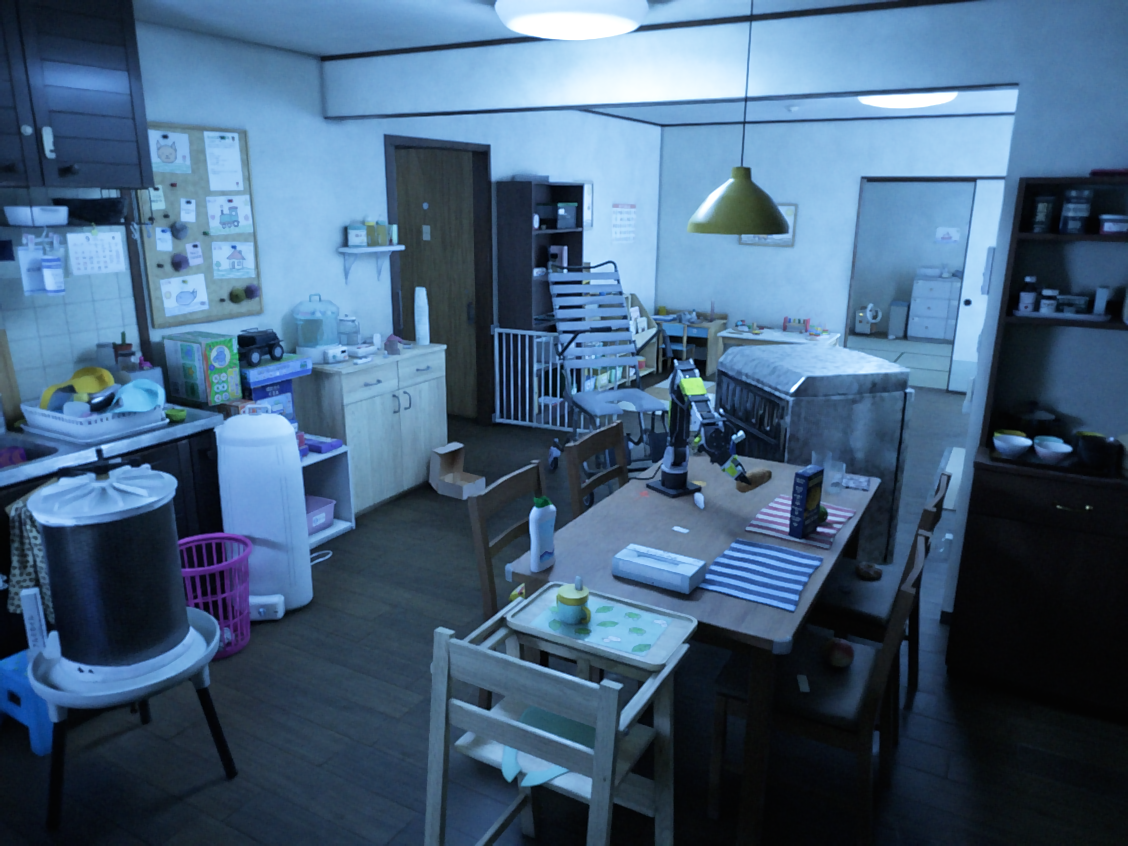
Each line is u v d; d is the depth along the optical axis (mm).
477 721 1747
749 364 3919
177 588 2349
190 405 3750
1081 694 2800
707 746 2646
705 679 3012
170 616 2324
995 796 2437
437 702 1787
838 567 2927
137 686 2197
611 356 7289
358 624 3373
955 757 2605
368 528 4340
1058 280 2943
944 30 2937
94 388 3227
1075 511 2640
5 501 2714
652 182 8221
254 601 3356
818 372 3582
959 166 7034
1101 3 2705
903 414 3692
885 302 10643
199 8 3215
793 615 2054
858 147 7386
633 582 2222
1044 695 2917
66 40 2873
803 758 2593
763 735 2061
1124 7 2679
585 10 2725
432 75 4020
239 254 4042
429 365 4796
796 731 2154
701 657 3156
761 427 3789
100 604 2182
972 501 2828
